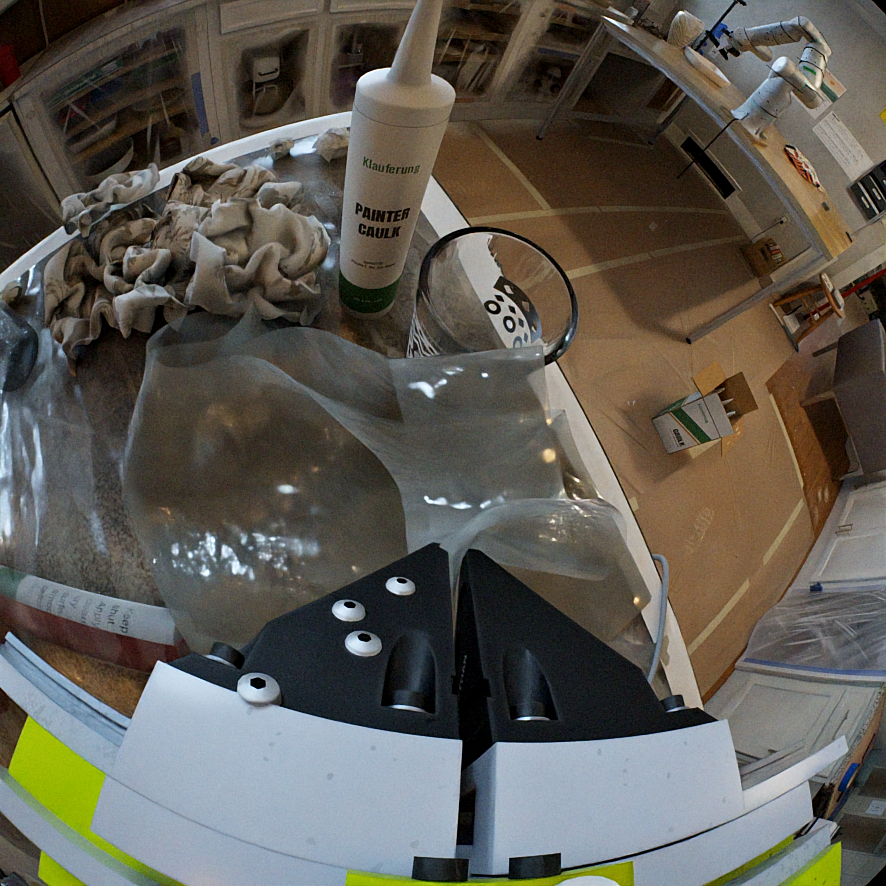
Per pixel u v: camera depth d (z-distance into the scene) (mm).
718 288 1844
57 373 270
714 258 1914
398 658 63
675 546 1410
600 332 1536
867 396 1340
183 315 285
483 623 75
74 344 257
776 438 1712
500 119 1772
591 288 1582
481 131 1702
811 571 1500
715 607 1401
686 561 1409
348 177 202
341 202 369
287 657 54
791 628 1185
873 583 975
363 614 69
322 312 339
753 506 1564
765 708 981
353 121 163
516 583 93
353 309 331
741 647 1395
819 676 868
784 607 1367
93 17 401
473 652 70
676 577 1384
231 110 1062
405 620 71
